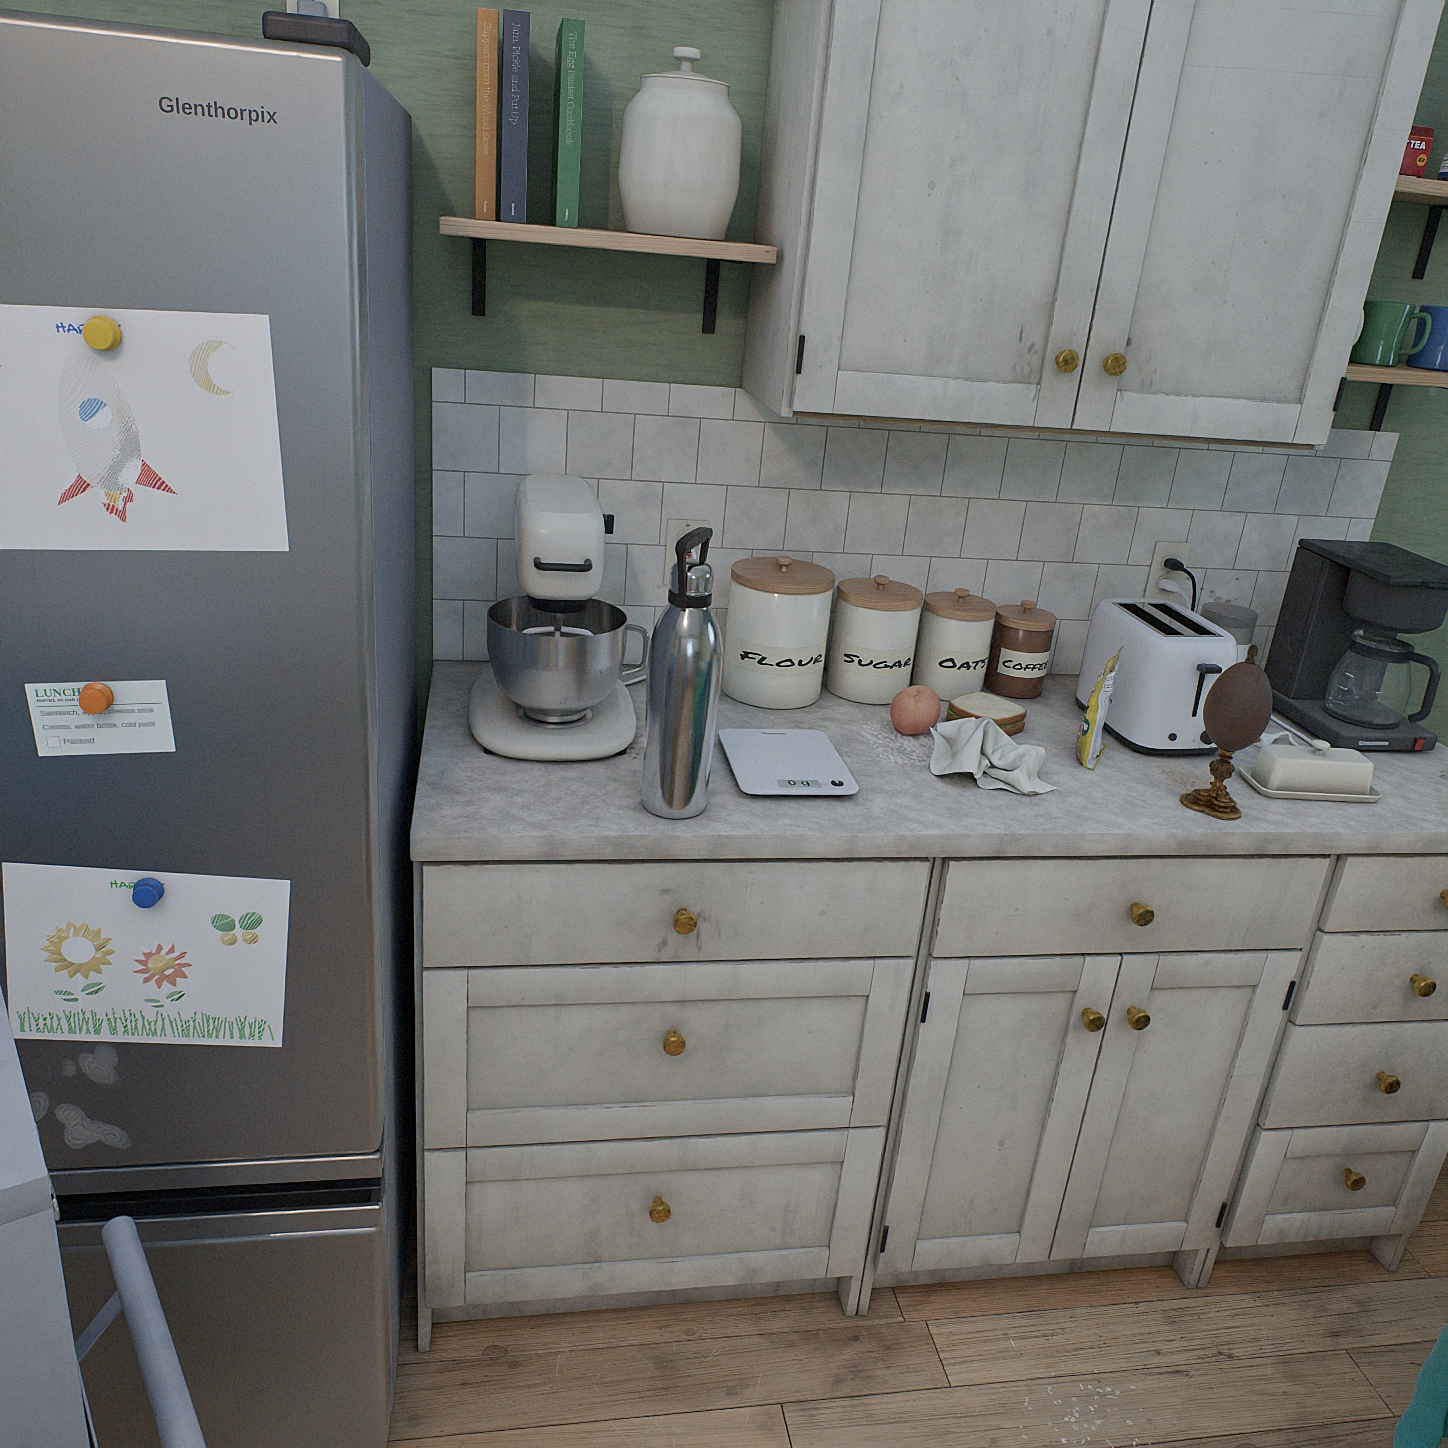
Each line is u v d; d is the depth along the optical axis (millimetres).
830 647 2097
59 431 1095
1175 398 1782
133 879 1271
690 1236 1862
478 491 1982
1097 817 1724
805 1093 1794
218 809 1258
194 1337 1517
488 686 1887
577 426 1969
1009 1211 1959
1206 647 1897
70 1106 1361
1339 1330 2068
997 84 1584
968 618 2049
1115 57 1588
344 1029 1384
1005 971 1761
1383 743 2046
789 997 1722
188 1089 1379
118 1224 1112
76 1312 1471
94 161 1021
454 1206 1752
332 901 1320
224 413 1112
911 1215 1914
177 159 1030
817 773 1736
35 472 1104
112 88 1003
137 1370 1521
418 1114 1704
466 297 1873
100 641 1172
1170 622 1985
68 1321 760
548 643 1659
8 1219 713
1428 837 1784
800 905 1656
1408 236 2094
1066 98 1605
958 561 2174
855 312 1664
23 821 1227
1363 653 2048
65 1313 757
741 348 1973
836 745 1884
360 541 1181
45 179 1019
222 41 1005
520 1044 1674
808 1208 1882
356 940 1343
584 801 1630
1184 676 1900
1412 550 2335
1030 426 1783
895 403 1714
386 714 1457
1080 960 1777
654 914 1622
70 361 1074
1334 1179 2063
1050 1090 1875
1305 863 1780
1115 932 1768
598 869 1581
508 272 1869
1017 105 1598
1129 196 1660
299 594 1188
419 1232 1784
